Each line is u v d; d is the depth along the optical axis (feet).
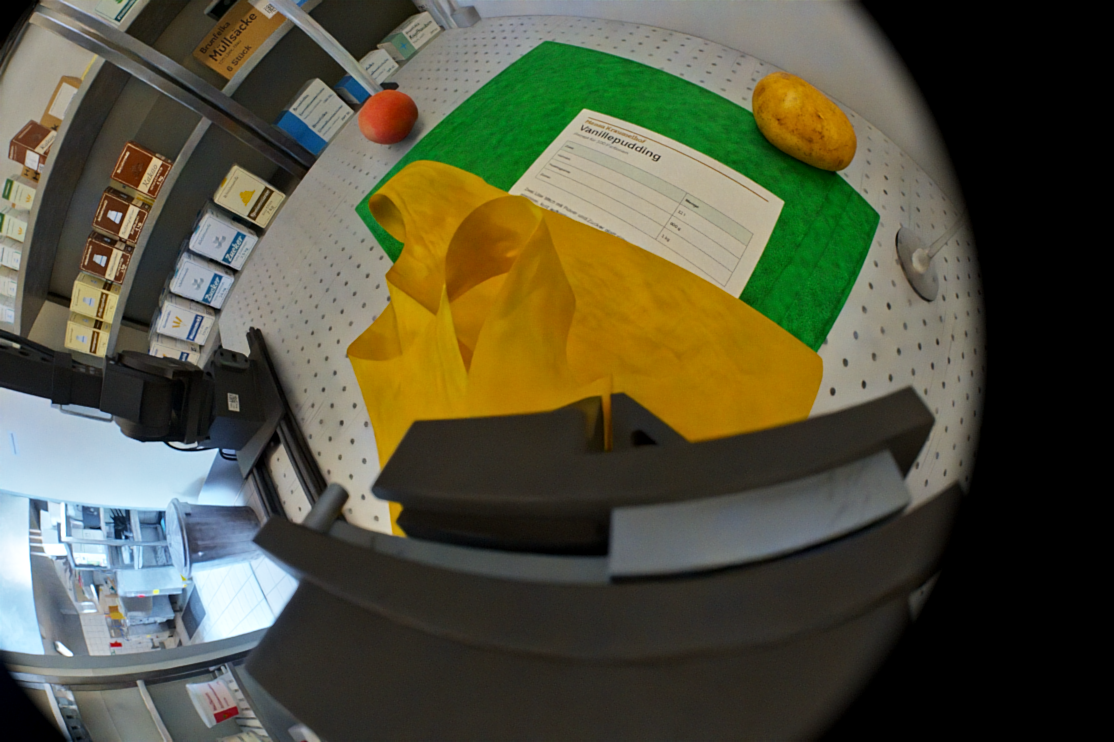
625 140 0.722
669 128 0.657
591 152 0.773
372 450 0.948
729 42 0.520
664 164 0.651
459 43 1.342
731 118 0.547
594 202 0.742
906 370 0.203
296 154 2.890
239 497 6.126
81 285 2.059
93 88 1.007
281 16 2.061
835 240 0.364
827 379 0.369
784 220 0.458
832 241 0.371
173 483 4.584
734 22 0.420
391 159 1.275
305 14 0.933
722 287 0.539
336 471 1.008
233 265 3.457
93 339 2.453
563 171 0.808
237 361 1.154
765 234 0.486
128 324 3.518
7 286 1.202
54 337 2.566
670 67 0.681
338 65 3.394
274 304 1.485
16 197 0.918
